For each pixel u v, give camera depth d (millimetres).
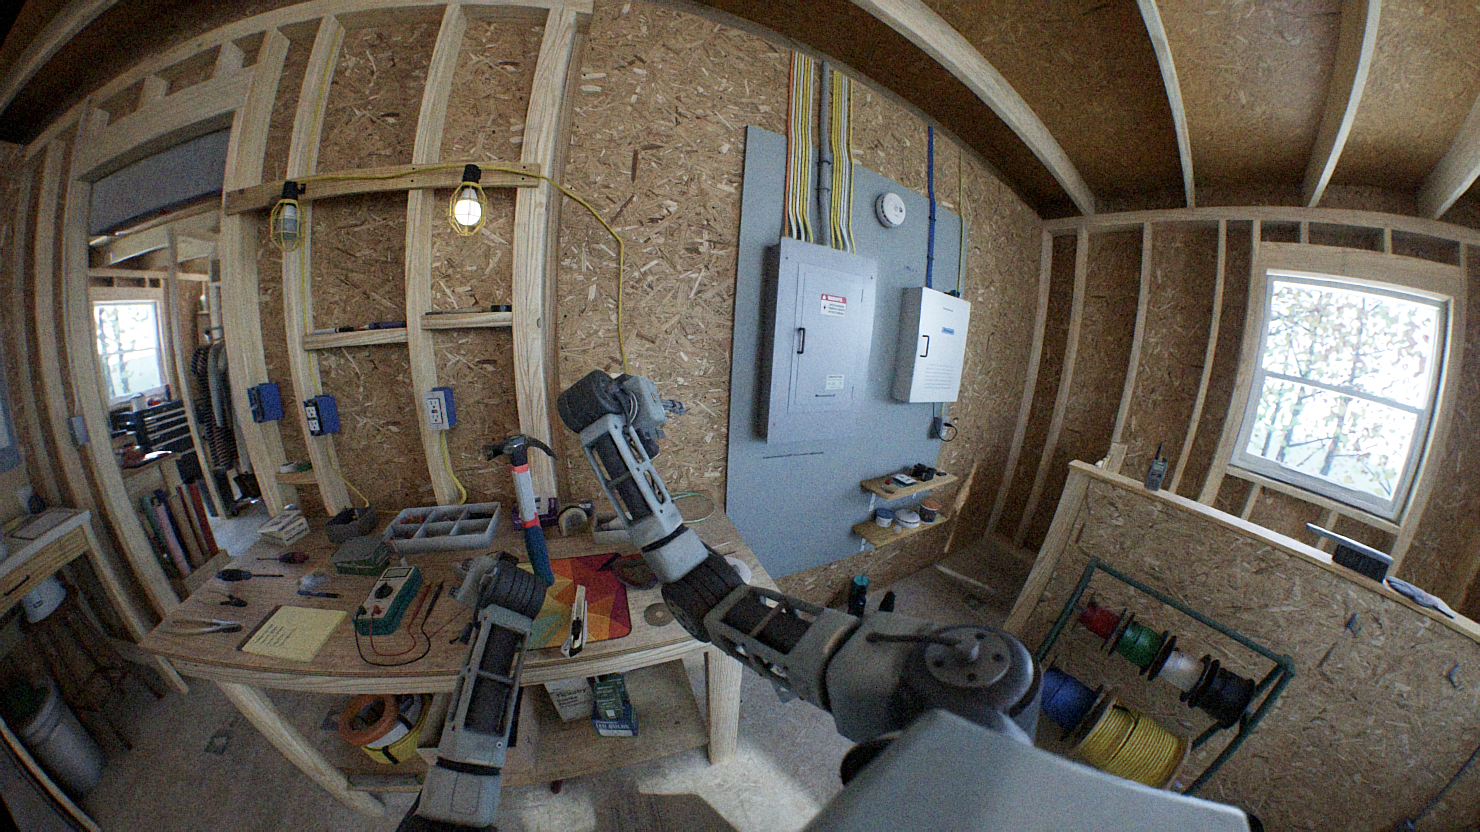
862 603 1422
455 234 664
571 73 653
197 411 1182
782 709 1060
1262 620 344
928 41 652
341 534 511
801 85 839
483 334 773
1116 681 716
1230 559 470
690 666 1118
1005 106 854
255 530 1102
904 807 71
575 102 626
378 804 370
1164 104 555
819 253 926
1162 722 523
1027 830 53
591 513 862
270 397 460
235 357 370
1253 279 663
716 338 986
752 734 953
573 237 742
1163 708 537
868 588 1704
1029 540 2021
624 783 726
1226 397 903
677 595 367
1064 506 1016
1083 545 927
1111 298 1435
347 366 602
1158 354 1226
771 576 1324
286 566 376
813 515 1324
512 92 599
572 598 563
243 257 334
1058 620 782
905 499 1578
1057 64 653
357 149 453
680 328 933
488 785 170
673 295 898
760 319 1009
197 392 1283
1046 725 835
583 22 574
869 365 1242
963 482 1851
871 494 1447
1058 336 1793
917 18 614
